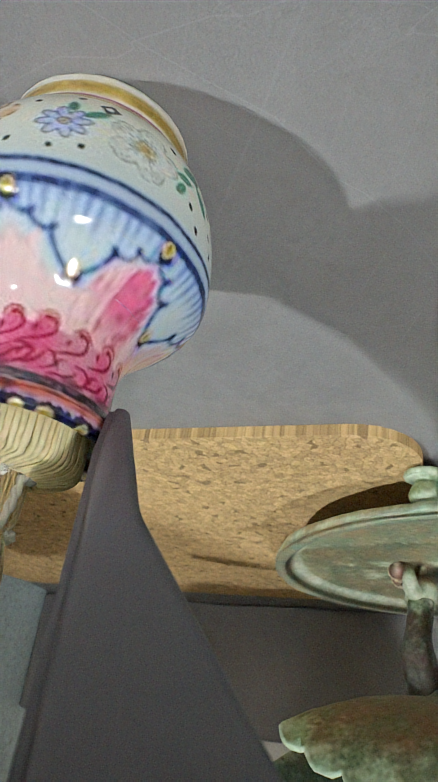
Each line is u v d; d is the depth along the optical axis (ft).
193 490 0.940
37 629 1.796
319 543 0.913
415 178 0.426
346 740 0.622
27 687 1.706
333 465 0.804
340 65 0.364
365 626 1.506
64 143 0.320
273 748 1.497
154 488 0.953
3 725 1.645
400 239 0.476
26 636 1.751
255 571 1.291
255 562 1.234
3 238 0.315
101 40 0.369
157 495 0.978
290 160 0.427
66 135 0.323
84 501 0.254
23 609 1.747
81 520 0.242
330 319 0.571
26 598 1.761
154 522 1.095
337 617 1.537
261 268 0.523
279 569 0.984
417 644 0.875
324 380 0.660
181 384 0.704
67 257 0.318
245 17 0.347
